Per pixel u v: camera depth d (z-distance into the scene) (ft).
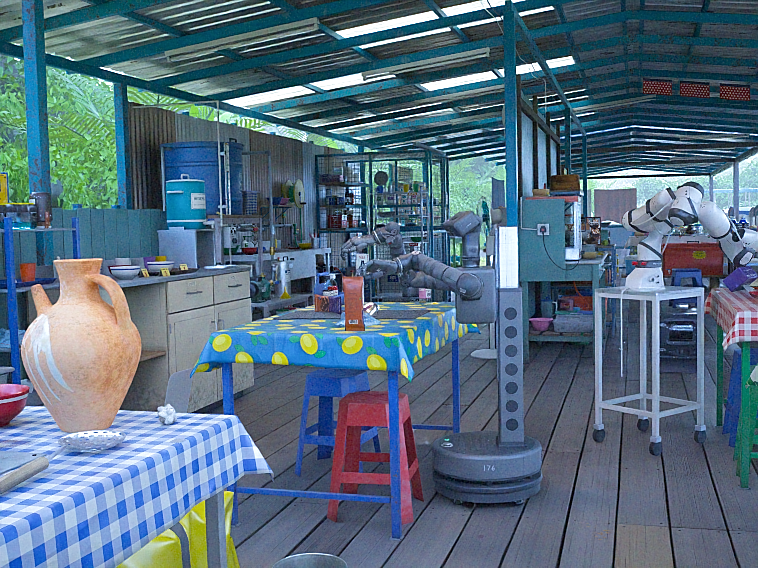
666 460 13.306
